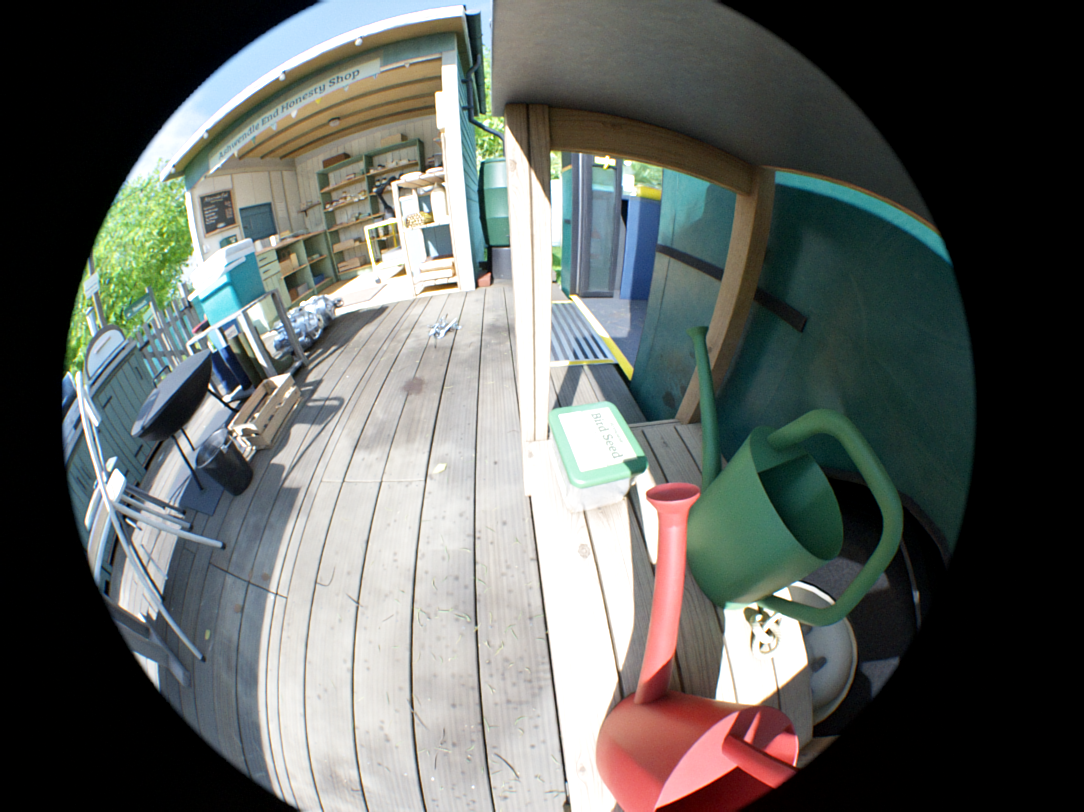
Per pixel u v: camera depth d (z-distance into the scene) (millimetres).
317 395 1074
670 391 750
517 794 130
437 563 553
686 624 257
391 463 777
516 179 238
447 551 577
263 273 1781
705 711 84
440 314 1654
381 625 427
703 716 78
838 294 179
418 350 1302
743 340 427
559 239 5260
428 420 915
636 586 316
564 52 68
